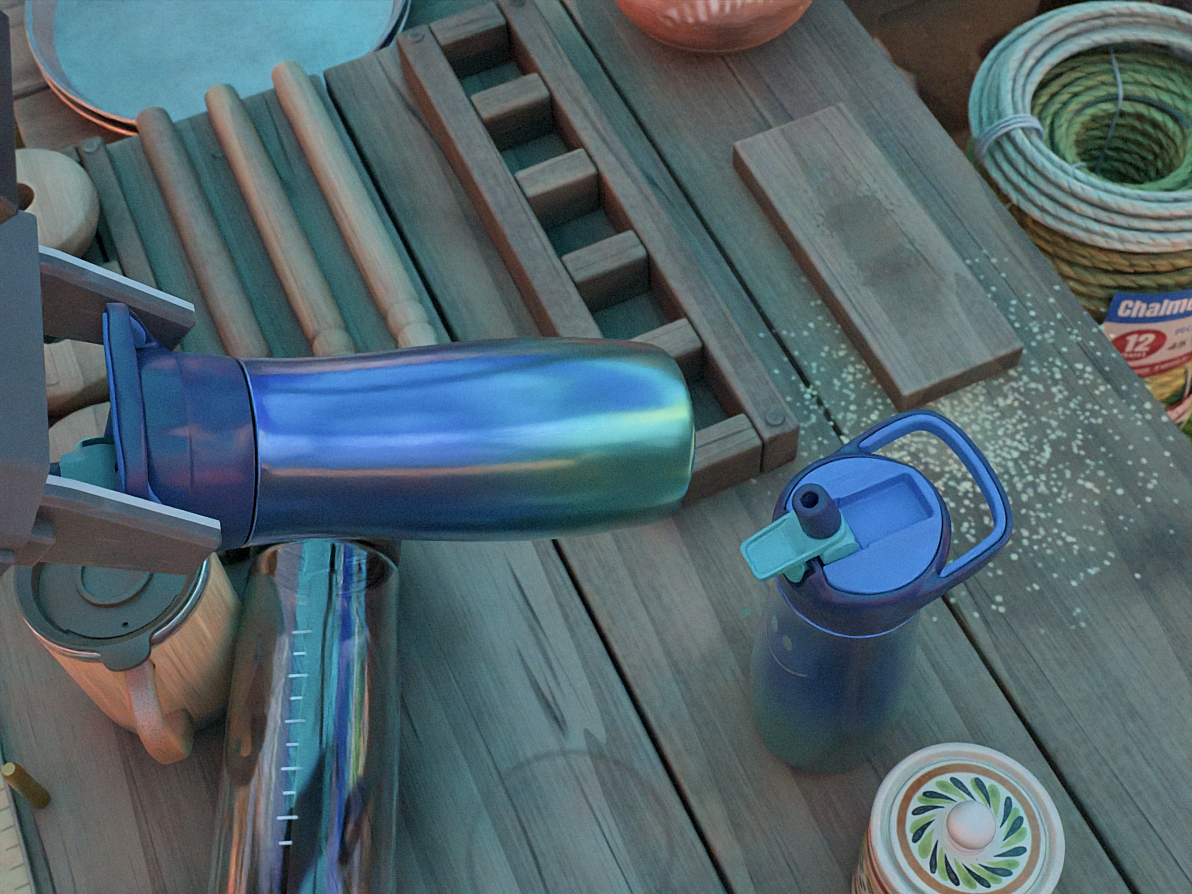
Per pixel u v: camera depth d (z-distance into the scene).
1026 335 0.859
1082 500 0.803
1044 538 0.792
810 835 0.717
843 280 0.859
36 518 0.423
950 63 2.059
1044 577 0.781
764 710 0.697
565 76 0.928
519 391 0.516
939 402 0.838
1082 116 1.151
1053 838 0.616
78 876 0.722
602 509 0.535
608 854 0.717
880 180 0.895
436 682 0.766
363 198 0.904
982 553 0.571
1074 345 0.854
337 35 1.124
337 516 0.500
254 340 0.853
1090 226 1.056
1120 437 0.822
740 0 0.901
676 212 0.916
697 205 0.919
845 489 0.590
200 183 0.945
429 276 0.899
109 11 1.148
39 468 0.409
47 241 0.872
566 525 0.536
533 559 0.799
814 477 0.597
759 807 0.725
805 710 0.665
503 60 0.981
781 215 0.886
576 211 0.910
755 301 0.883
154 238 0.923
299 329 0.883
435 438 0.502
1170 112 1.148
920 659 0.760
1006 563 0.786
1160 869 0.702
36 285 0.442
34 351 0.429
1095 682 0.750
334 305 0.868
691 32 0.921
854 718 0.664
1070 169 1.069
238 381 0.486
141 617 0.676
